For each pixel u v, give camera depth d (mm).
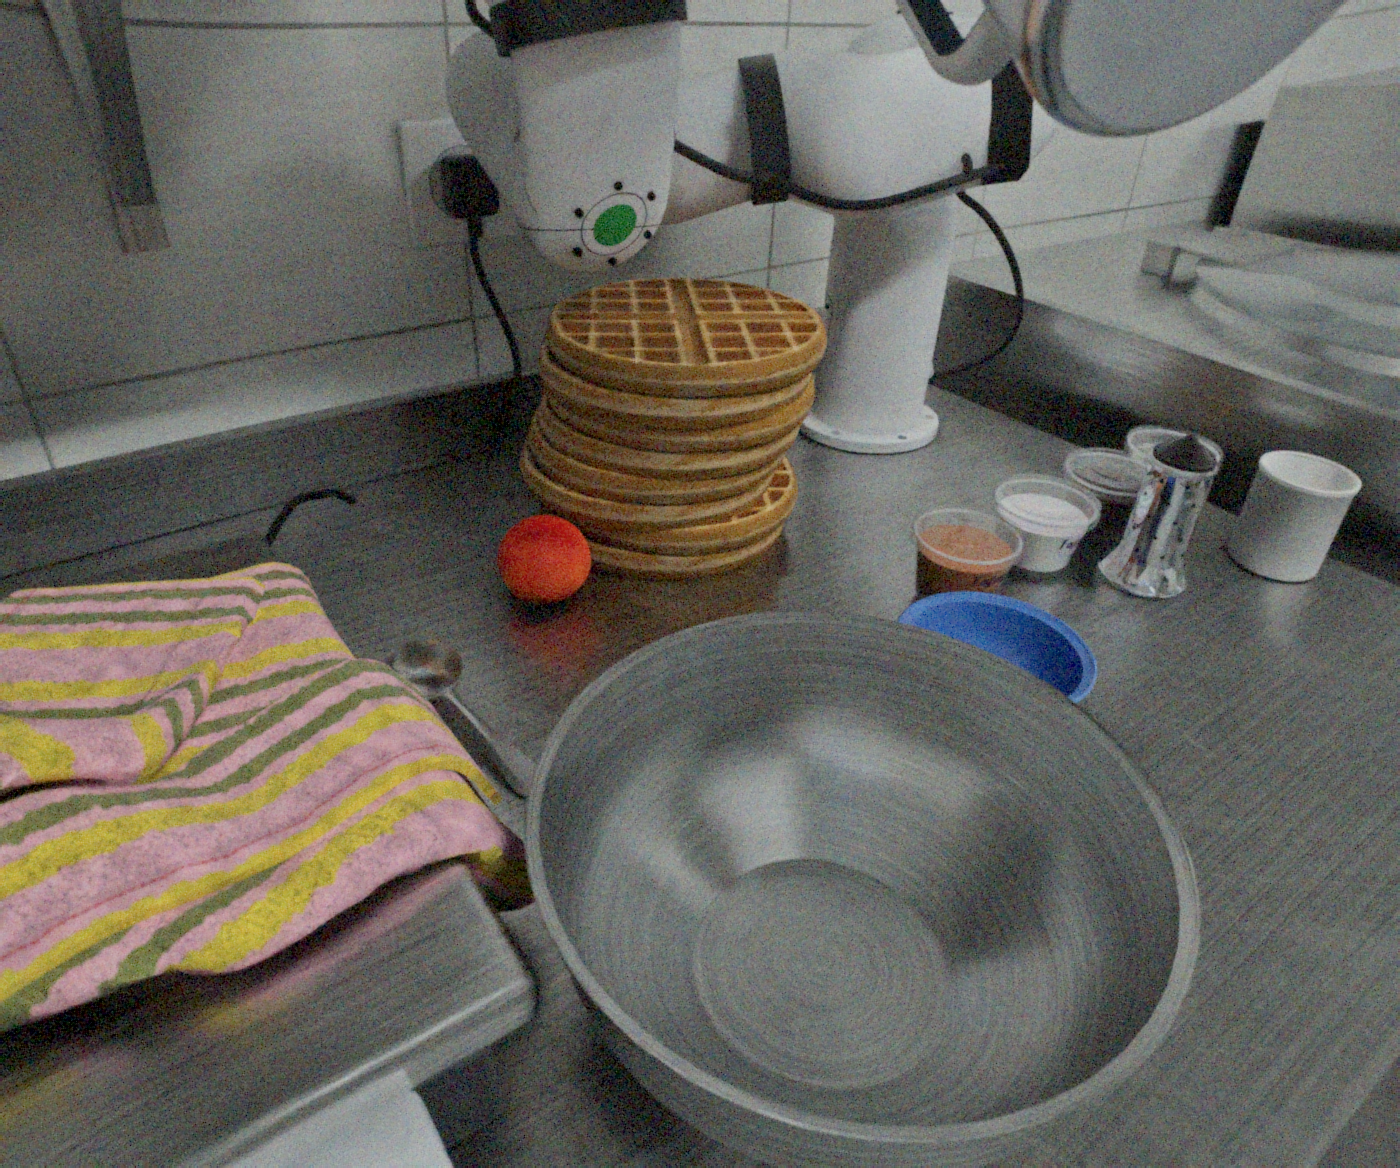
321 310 636
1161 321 788
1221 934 377
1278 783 451
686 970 353
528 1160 297
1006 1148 246
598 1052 329
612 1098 316
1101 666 526
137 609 378
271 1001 249
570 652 522
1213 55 205
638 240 507
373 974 257
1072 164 1044
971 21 581
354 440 663
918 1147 230
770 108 556
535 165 448
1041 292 848
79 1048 237
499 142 489
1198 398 741
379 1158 240
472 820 302
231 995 250
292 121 570
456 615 549
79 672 344
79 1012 245
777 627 398
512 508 660
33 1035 240
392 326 671
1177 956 264
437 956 263
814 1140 233
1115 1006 297
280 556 598
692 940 366
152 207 544
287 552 602
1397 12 1300
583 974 255
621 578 587
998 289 865
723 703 408
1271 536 597
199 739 327
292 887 261
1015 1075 303
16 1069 233
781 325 562
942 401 853
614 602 565
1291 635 556
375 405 661
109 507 586
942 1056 325
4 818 257
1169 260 903
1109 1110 316
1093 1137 308
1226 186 1268
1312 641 552
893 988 351
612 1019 242
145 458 585
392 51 584
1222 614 573
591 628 542
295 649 370
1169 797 441
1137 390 782
